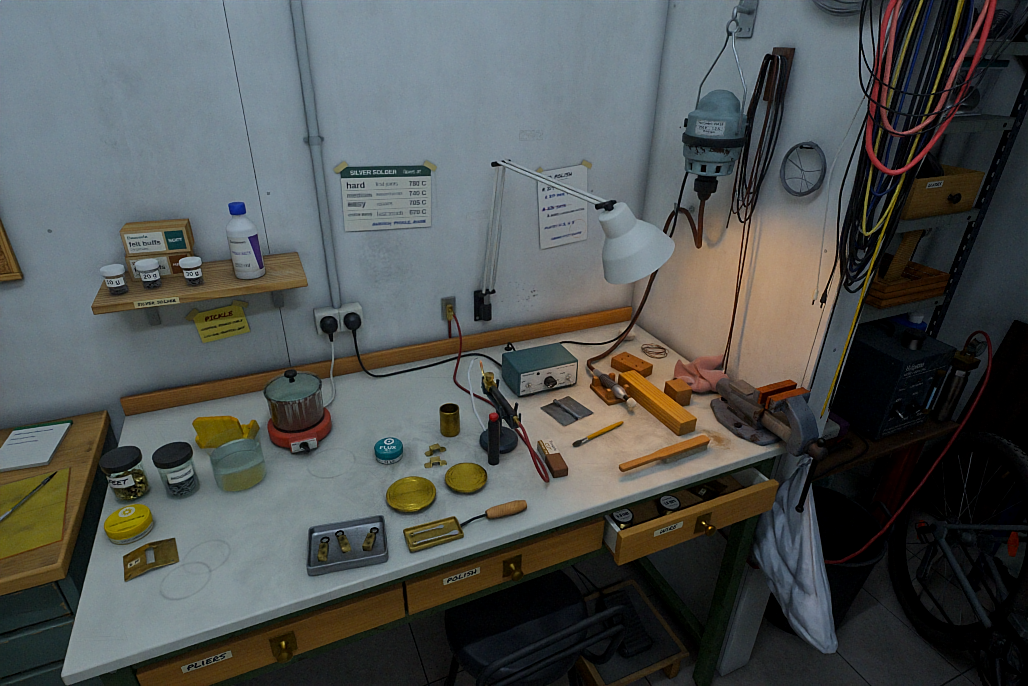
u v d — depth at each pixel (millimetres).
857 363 1831
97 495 1173
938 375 1787
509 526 1054
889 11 889
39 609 981
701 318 1546
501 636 1246
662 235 1149
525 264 1617
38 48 1025
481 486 1125
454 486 1121
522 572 1083
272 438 1238
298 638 966
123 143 1133
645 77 1518
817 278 1120
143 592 919
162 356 1335
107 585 929
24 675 1030
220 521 1054
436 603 1066
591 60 1439
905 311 1850
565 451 1247
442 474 1176
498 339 1660
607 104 1508
